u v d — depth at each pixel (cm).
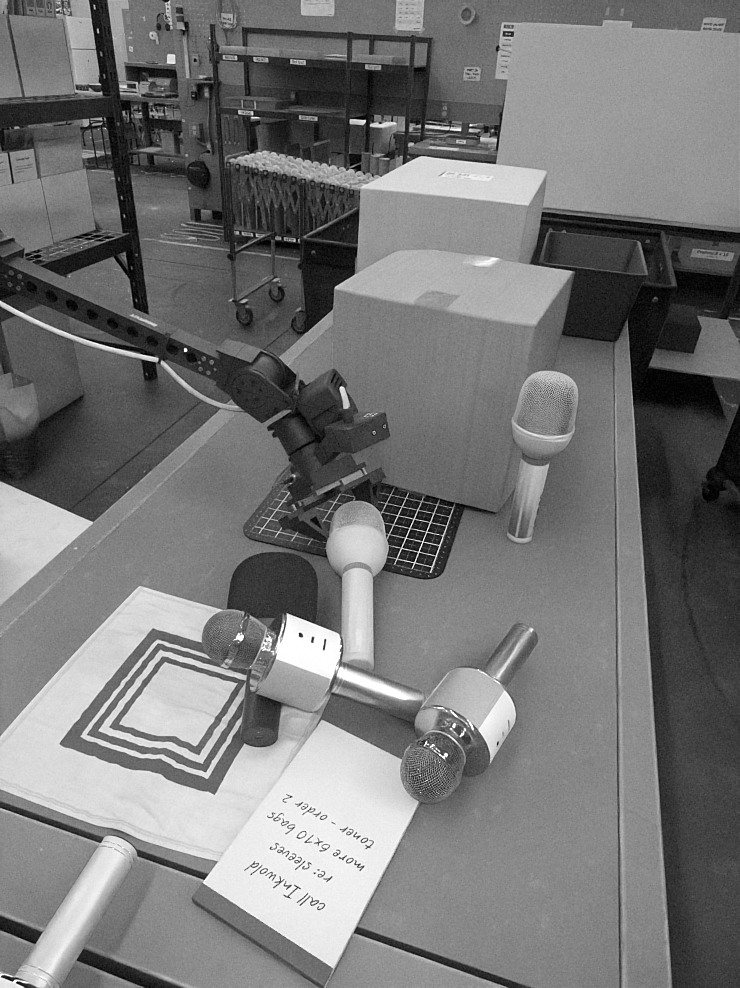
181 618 82.6
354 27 530.2
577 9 484.8
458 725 62.9
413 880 58.0
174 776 64.7
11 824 60.4
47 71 261.9
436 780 59.8
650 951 54.4
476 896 57.2
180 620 82.3
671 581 233.1
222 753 67.3
